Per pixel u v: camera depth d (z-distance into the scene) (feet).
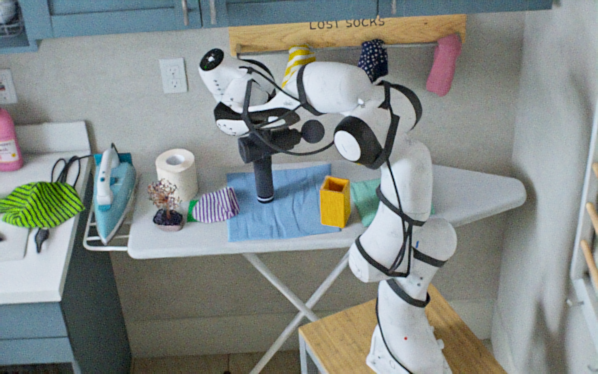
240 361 11.526
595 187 6.916
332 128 9.816
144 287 11.023
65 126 9.633
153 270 10.874
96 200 8.936
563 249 8.238
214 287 11.053
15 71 9.311
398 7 7.825
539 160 8.918
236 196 9.163
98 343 9.867
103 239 8.785
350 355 8.133
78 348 9.008
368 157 6.734
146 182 9.404
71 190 9.179
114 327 10.718
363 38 9.155
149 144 9.864
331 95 6.899
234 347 11.573
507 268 10.644
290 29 9.076
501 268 10.980
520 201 8.970
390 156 6.812
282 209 8.985
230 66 7.663
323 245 8.645
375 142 6.704
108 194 8.823
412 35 9.151
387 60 9.238
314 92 6.994
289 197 9.118
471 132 9.894
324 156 10.018
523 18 9.138
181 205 9.104
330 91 6.893
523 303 9.923
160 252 8.642
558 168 8.259
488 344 11.546
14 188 9.371
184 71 9.354
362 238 7.335
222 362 11.524
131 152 9.916
